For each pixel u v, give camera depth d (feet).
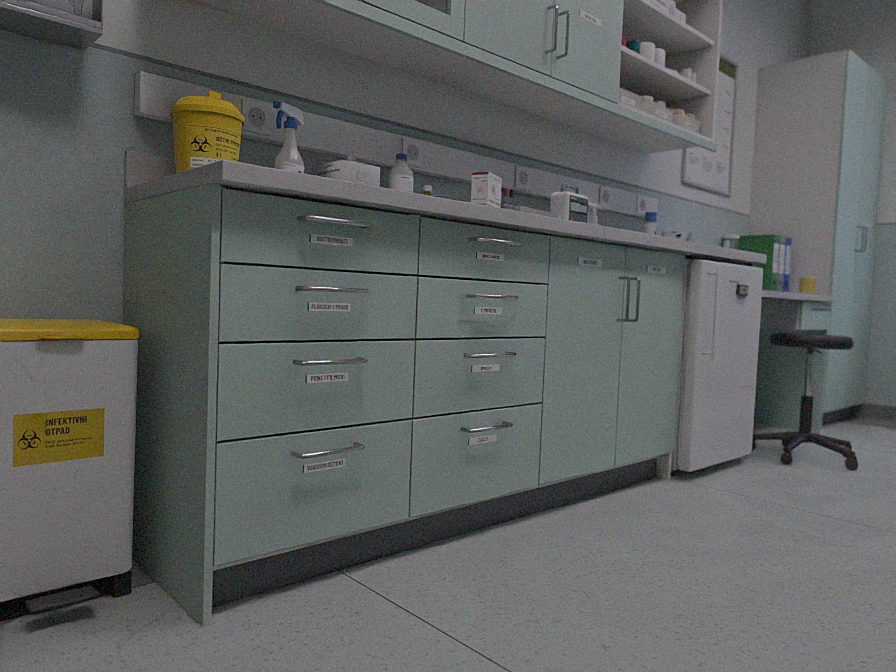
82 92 5.136
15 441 4.136
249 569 4.713
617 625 4.513
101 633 4.148
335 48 6.618
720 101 12.030
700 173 11.703
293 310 4.567
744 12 12.484
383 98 7.048
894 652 4.297
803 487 8.242
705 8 9.910
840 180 12.004
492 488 6.049
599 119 8.786
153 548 4.928
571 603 4.816
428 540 5.860
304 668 3.850
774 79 12.819
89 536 4.465
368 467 5.085
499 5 6.597
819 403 11.843
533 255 6.227
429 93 7.468
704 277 8.136
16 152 4.871
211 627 4.274
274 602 4.651
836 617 4.759
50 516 4.298
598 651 4.166
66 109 5.070
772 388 12.436
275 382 4.509
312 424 4.726
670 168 11.051
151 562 4.960
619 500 7.391
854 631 4.560
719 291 8.426
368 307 4.990
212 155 5.078
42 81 4.953
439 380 5.524
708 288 8.223
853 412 13.981
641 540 6.162
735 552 5.952
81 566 4.445
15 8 4.427
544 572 5.348
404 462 5.324
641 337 7.587
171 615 4.410
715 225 12.240
